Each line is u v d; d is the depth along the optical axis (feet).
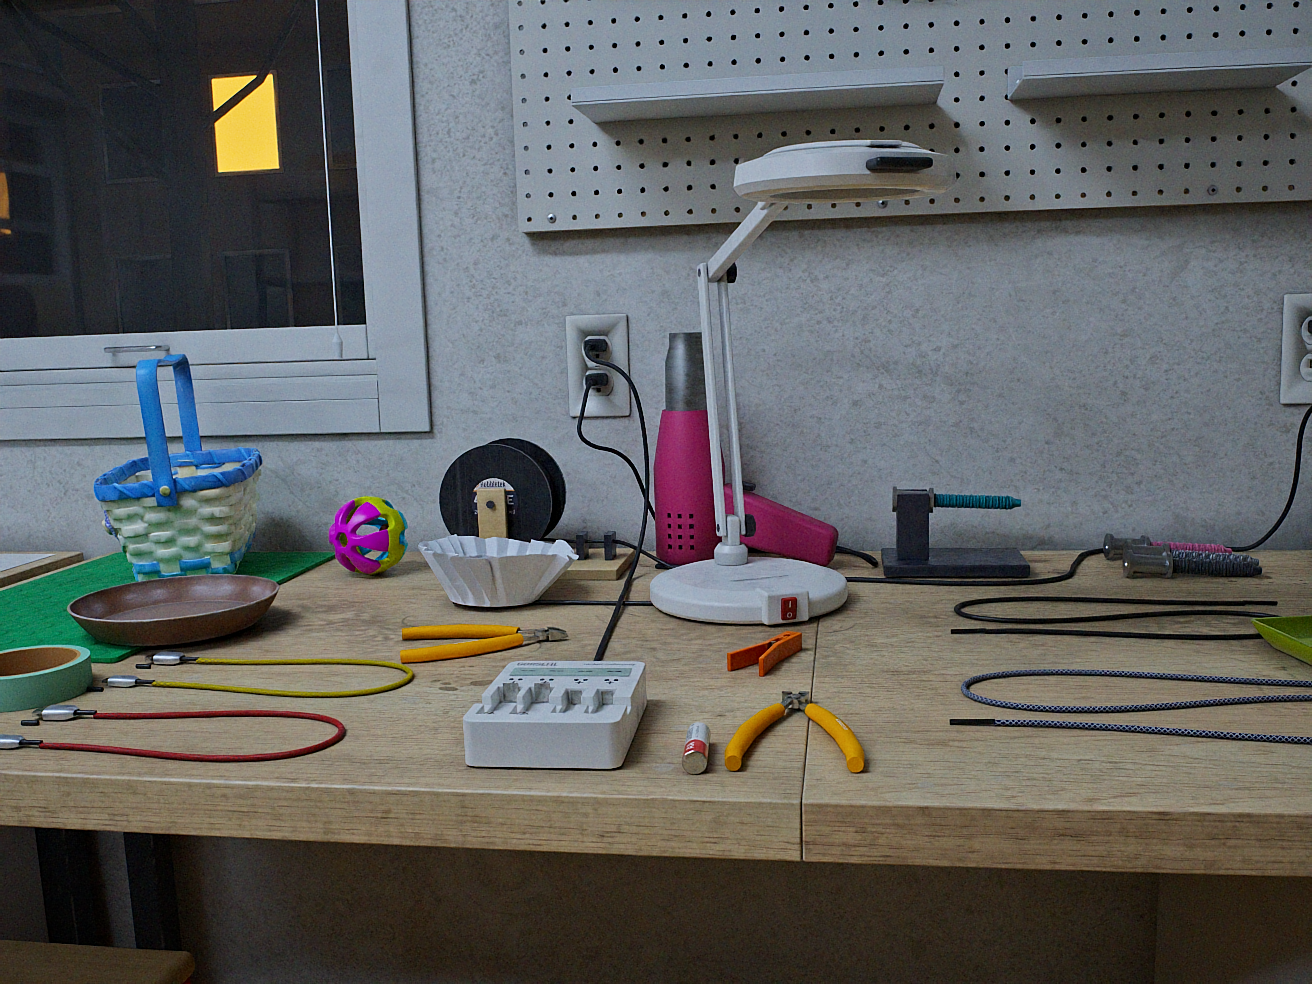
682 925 4.696
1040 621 3.241
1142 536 4.032
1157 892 4.382
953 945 4.535
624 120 4.175
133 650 3.220
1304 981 2.767
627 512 4.480
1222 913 3.396
